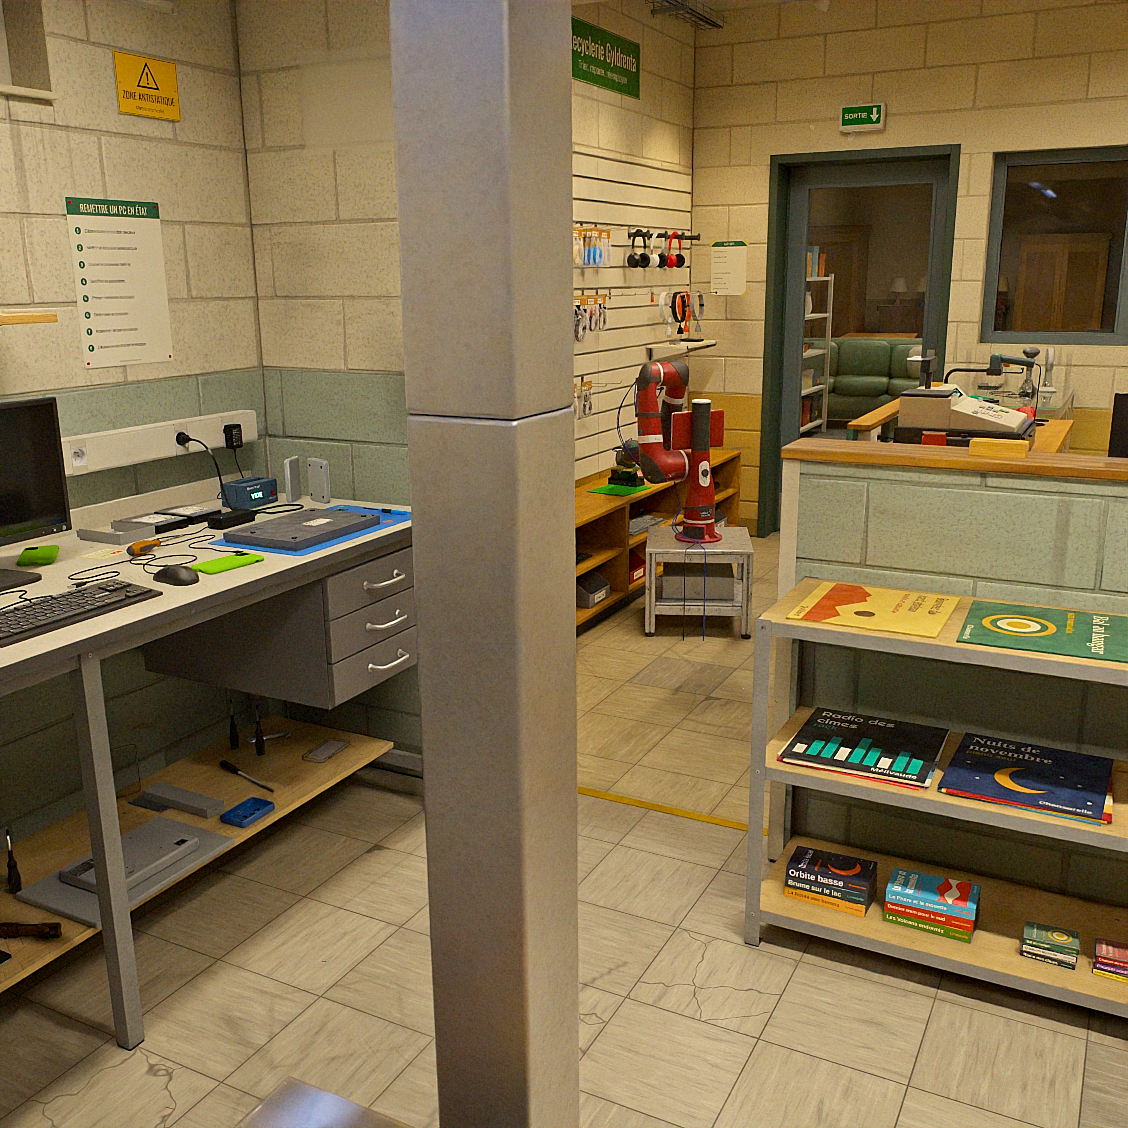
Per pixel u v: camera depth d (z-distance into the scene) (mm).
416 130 642
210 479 3252
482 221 636
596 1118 2080
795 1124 2060
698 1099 2125
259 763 3170
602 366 5482
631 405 5872
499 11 602
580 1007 2395
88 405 2868
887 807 2789
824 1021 2342
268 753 3236
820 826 2886
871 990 2441
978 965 2360
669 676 4349
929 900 2459
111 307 2896
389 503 3302
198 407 3207
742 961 2548
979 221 5660
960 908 2432
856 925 2508
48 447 2472
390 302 3140
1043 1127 2046
